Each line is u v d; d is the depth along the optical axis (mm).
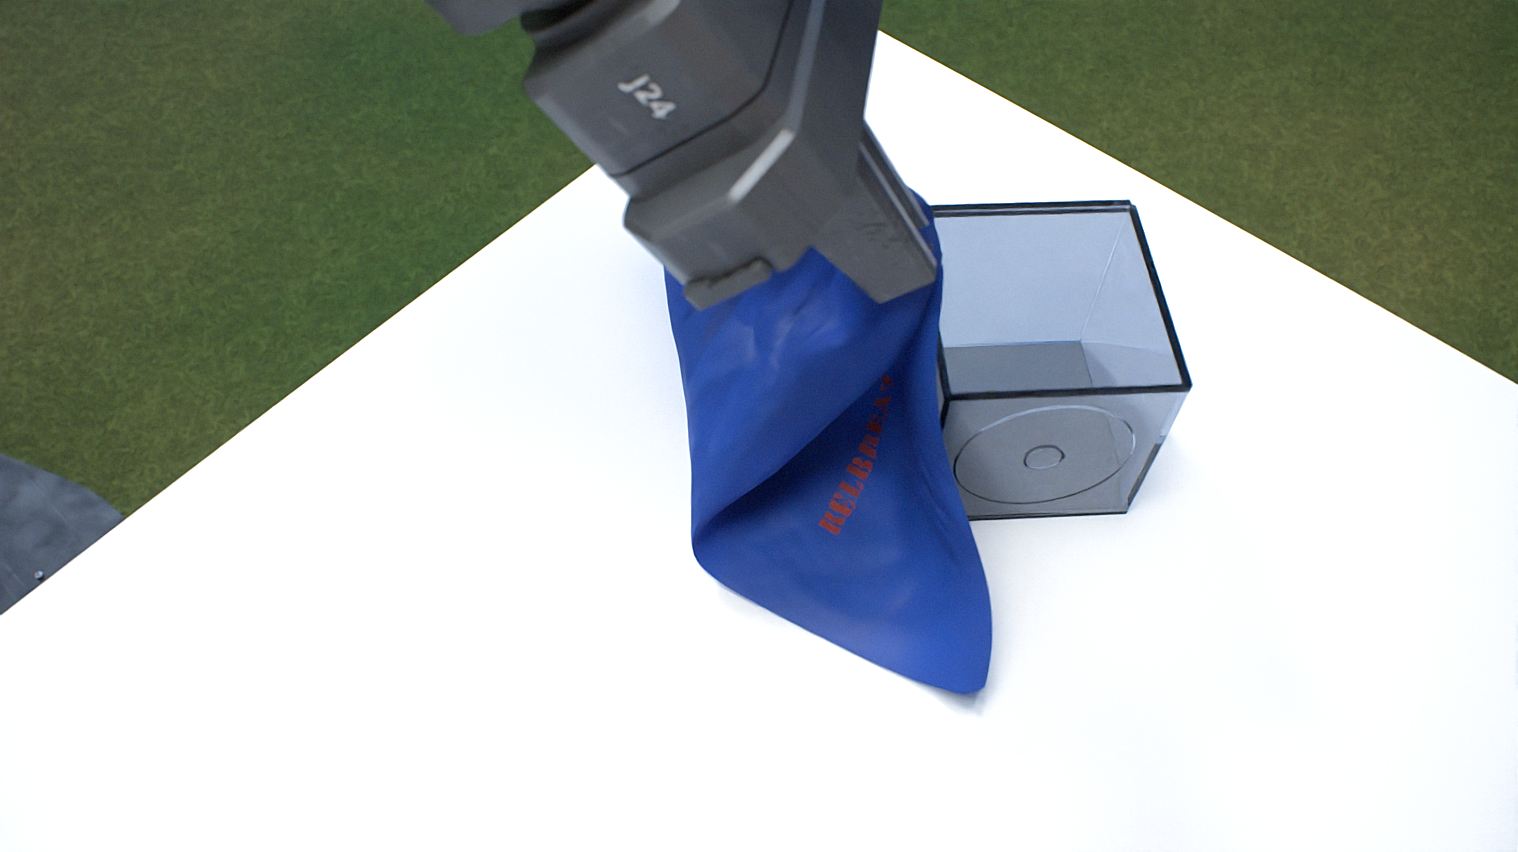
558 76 278
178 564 418
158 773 378
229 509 431
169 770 378
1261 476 444
